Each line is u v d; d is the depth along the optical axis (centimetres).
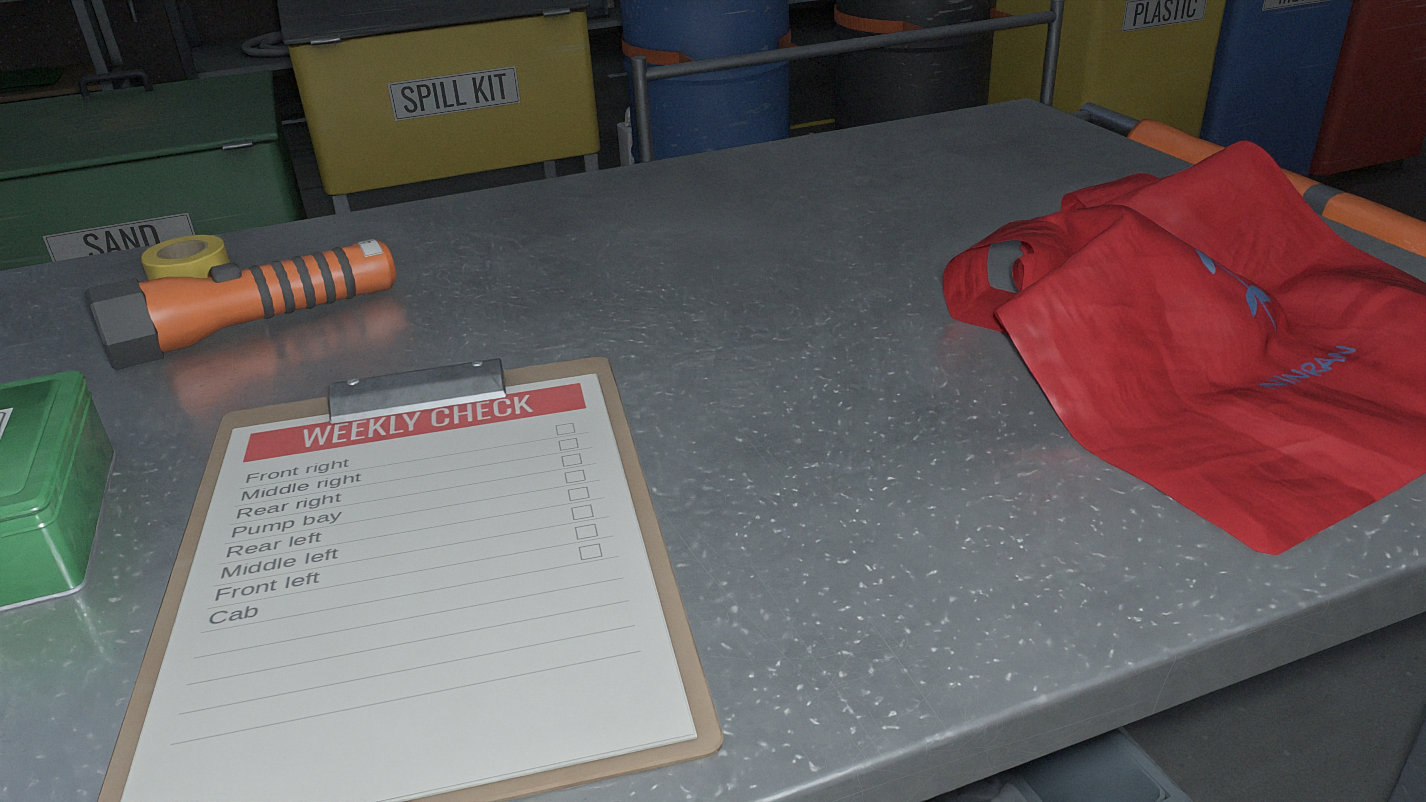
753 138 232.3
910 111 245.9
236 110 206.2
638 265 78.6
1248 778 132.1
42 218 185.2
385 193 332.1
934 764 40.4
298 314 74.1
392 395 61.0
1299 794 129.8
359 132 197.4
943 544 49.5
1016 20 234.6
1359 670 146.3
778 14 224.7
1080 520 50.6
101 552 52.0
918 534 50.2
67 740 41.8
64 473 50.5
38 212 184.6
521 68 202.5
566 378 63.4
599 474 54.6
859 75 247.8
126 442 60.7
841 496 53.1
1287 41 267.5
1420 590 47.7
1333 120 287.7
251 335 71.7
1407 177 302.9
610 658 43.4
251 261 82.8
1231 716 140.5
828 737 40.1
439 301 74.9
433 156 204.5
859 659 43.5
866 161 96.0
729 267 77.5
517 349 68.1
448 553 49.7
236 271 70.2
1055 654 43.2
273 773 39.2
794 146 100.7
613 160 349.2
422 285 77.3
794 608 46.3
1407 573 46.6
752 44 222.0
